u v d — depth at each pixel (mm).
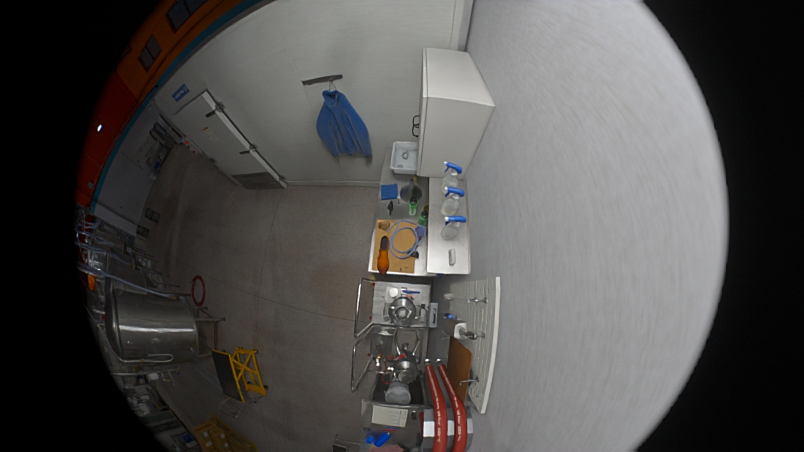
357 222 2570
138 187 2636
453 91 642
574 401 131
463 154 929
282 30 671
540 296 347
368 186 2746
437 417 454
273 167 2343
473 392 491
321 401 1676
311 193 2754
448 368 738
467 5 559
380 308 2030
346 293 2242
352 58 995
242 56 753
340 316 2138
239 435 1060
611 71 104
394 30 792
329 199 2706
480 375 486
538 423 175
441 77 687
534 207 414
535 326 336
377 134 1775
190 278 2217
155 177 3535
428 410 519
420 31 789
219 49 589
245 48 698
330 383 1796
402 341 2025
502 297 536
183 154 3717
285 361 1872
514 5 266
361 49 929
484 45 600
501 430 271
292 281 2288
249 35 608
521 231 474
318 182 2698
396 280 2294
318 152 2061
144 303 631
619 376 77
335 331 2067
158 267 2230
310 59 959
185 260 2347
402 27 769
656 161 77
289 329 2050
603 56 103
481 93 645
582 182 243
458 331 644
